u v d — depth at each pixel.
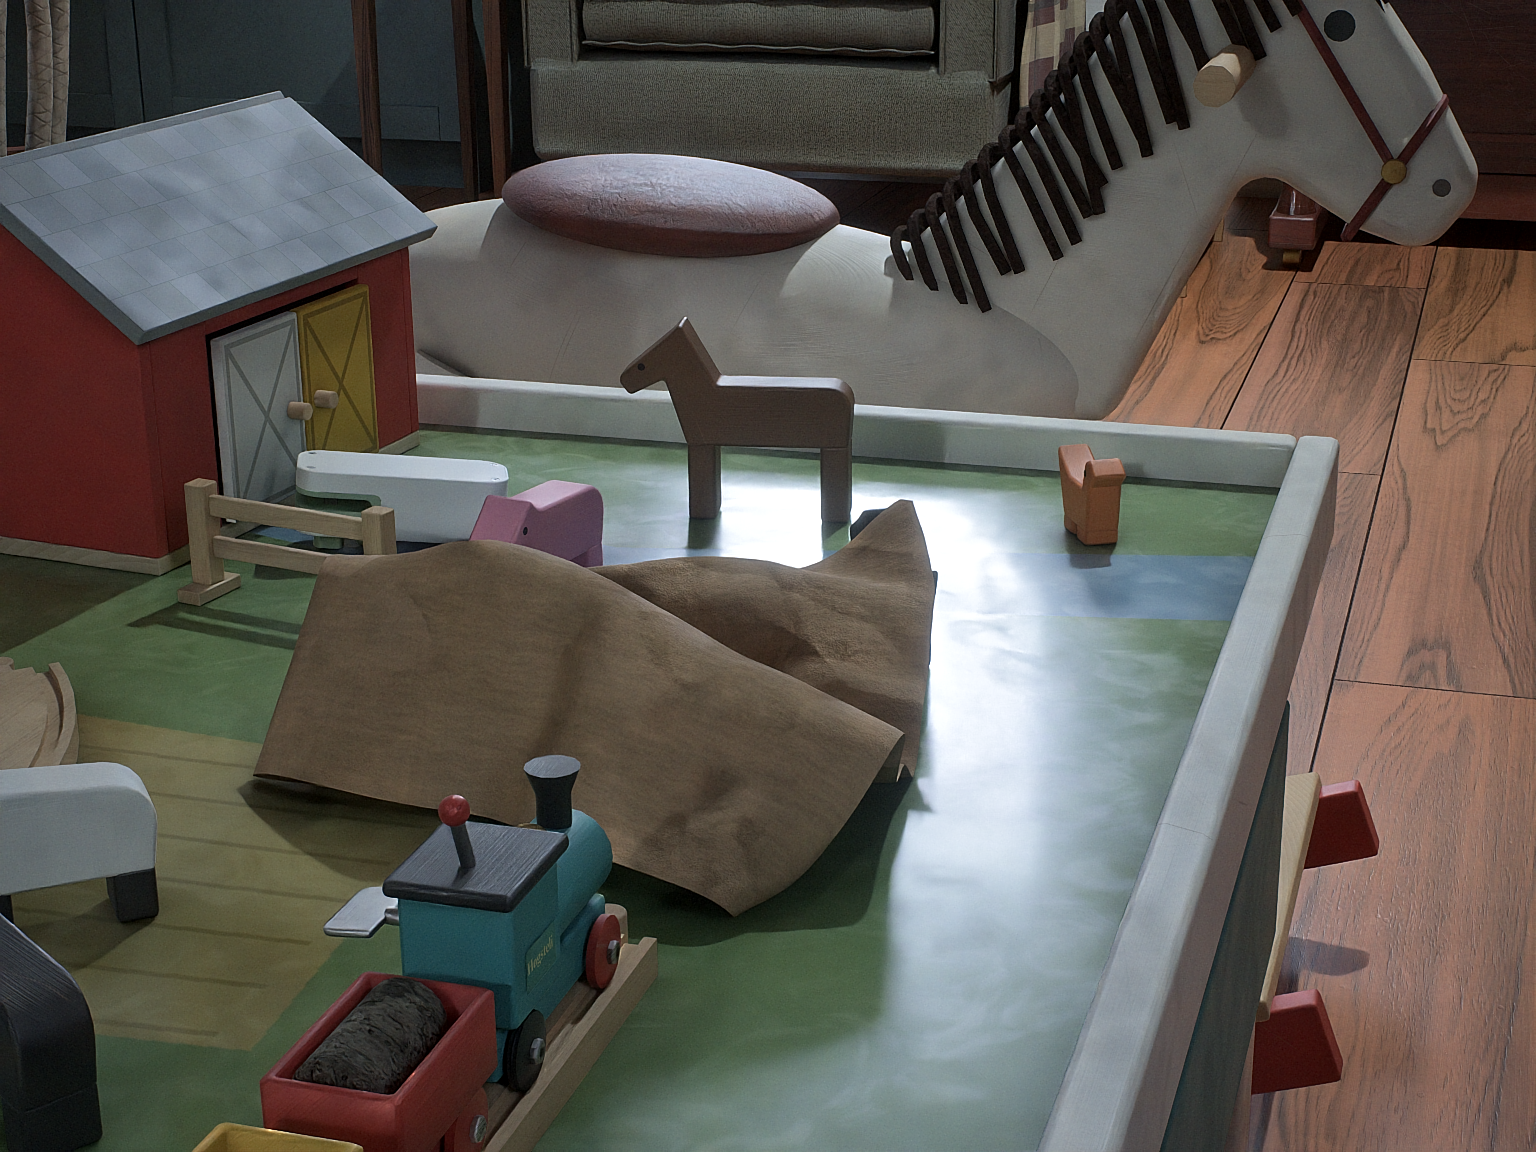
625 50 3.630
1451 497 2.615
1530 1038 1.547
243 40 4.390
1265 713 0.892
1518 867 1.776
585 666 0.794
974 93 3.434
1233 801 0.800
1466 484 2.659
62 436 1.062
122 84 4.479
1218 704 0.857
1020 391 1.421
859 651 0.884
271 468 1.122
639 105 3.585
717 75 3.538
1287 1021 1.369
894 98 3.472
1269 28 1.325
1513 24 3.690
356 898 0.655
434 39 4.282
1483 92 3.734
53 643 0.989
